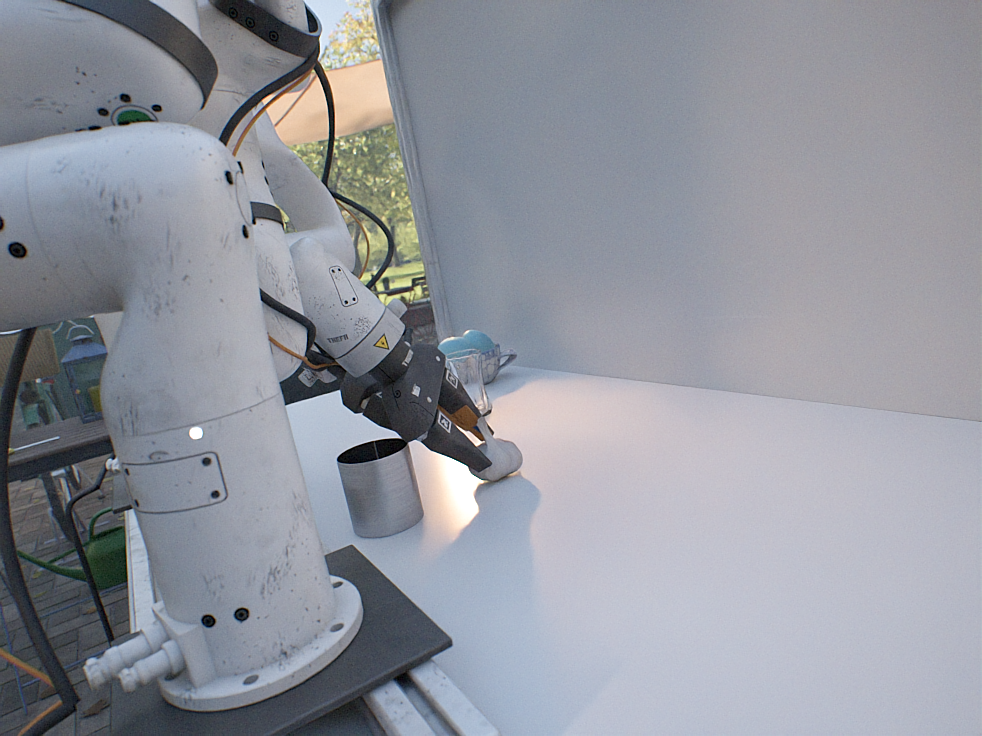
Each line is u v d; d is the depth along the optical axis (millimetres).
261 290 504
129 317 314
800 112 707
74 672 1938
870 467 579
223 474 333
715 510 555
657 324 982
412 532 628
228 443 334
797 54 693
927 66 592
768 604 413
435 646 360
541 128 1095
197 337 321
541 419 933
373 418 695
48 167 299
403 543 608
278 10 504
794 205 742
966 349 627
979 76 560
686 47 809
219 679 349
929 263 635
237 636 346
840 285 720
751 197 787
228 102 532
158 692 364
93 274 312
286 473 364
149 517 337
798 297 768
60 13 322
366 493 621
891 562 432
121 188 300
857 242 691
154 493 330
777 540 488
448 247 1493
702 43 788
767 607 411
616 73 920
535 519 606
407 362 643
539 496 658
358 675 346
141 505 337
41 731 333
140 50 335
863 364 721
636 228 967
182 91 357
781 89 718
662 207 913
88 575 796
